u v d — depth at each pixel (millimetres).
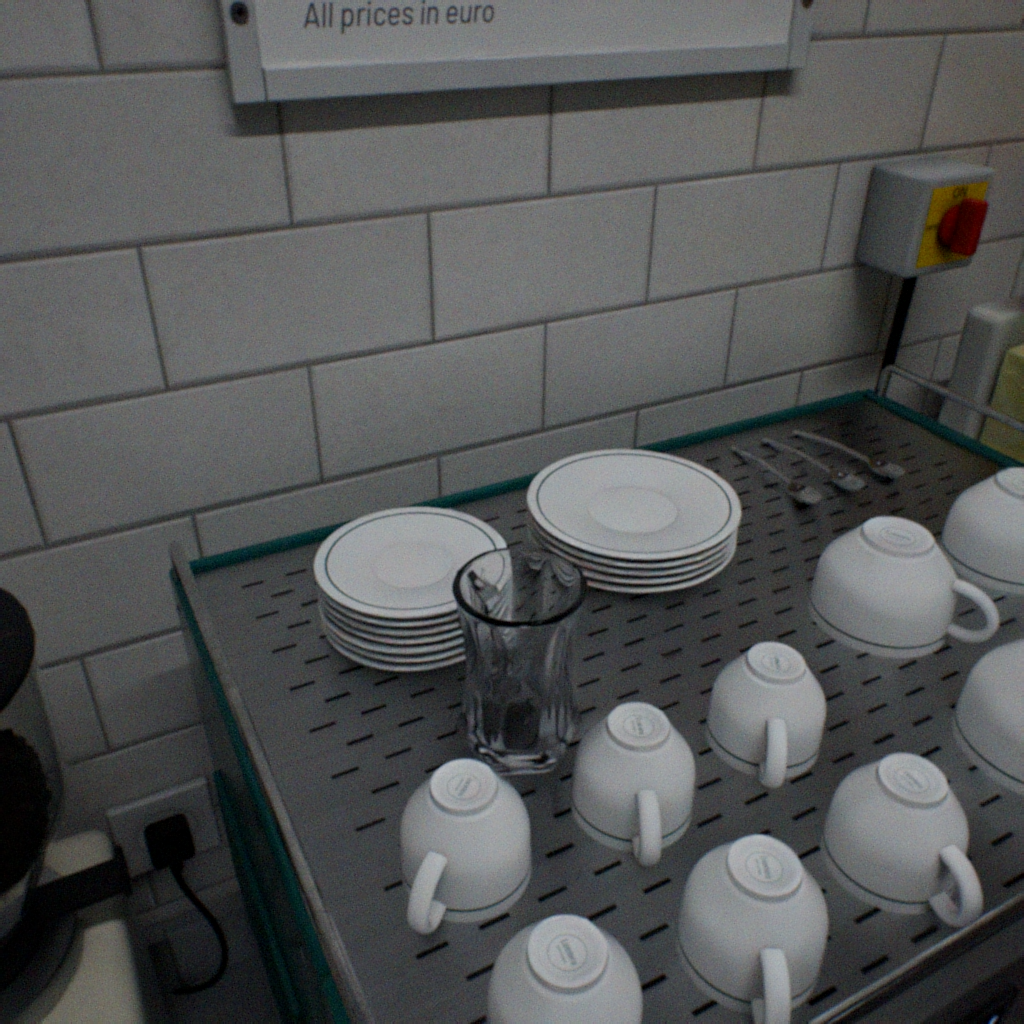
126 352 619
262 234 624
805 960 369
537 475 678
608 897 426
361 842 451
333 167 626
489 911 415
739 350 884
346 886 430
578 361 799
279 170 610
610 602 616
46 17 515
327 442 721
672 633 589
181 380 645
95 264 585
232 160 594
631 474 691
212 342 643
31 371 596
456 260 701
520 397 788
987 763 488
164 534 693
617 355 816
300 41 573
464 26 615
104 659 718
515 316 748
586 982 334
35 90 528
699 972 386
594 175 722
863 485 736
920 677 555
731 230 811
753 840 388
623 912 419
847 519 707
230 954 912
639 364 833
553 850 448
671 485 678
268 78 570
